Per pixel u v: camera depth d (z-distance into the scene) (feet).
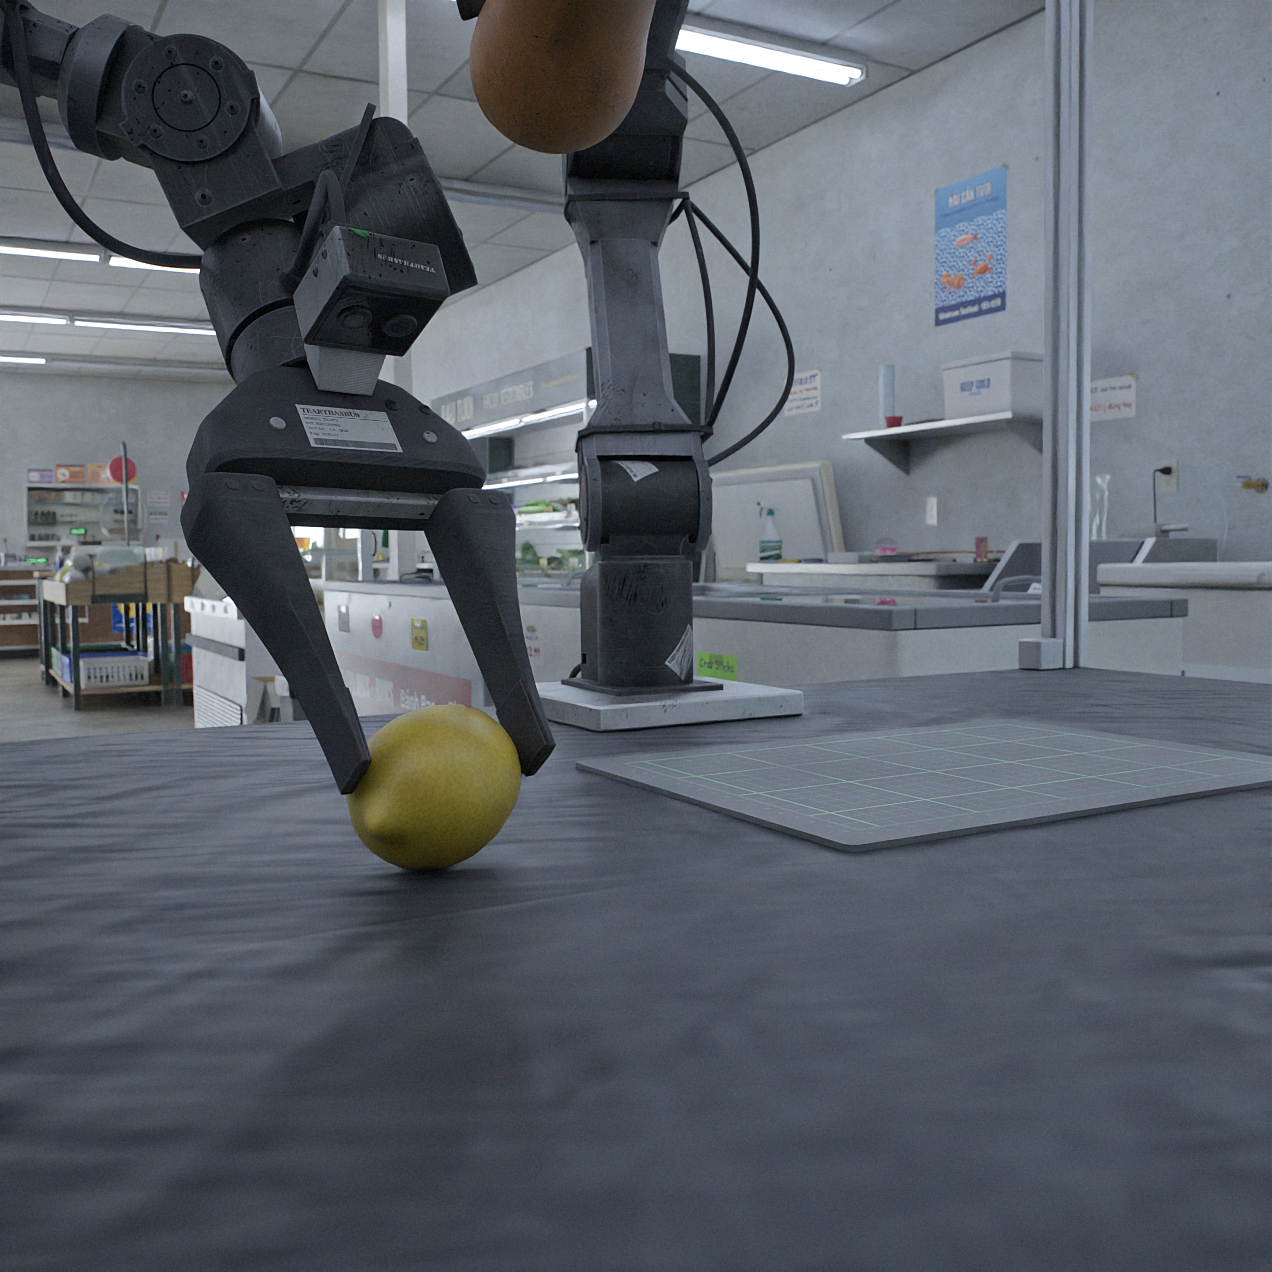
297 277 1.619
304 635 1.361
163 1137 0.759
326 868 1.418
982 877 1.350
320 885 1.344
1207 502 14.187
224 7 15.618
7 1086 0.834
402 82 15.154
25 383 45.777
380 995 1.004
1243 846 1.477
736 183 22.123
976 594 8.323
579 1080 0.838
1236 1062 0.853
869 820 1.604
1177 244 14.385
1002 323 16.790
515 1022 0.943
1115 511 15.305
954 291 17.543
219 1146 0.747
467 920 1.210
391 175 1.708
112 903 1.280
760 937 1.147
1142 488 14.948
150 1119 0.783
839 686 3.309
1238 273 13.727
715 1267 0.615
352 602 13.849
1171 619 7.007
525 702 1.473
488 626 1.540
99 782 1.981
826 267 20.016
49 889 1.336
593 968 1.066
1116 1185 0.690
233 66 1.658
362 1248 0.635
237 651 17.850
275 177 1.679
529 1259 0.623
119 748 2.338
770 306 3.095
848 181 19.453
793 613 6.722
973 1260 0.618
